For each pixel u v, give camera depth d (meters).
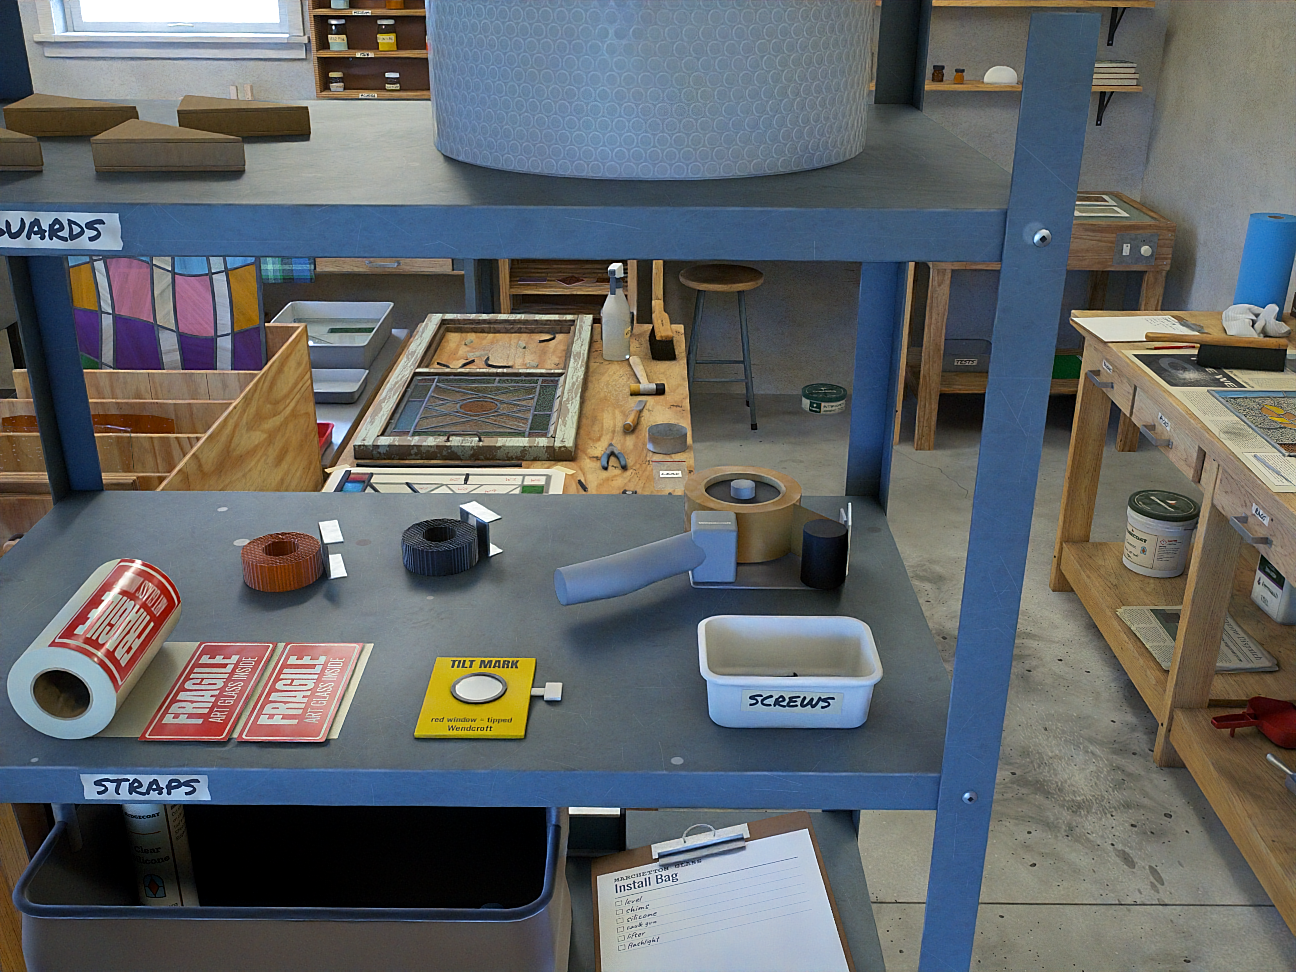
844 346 5.445
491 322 3.516
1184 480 4.680
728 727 0.890
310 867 1.231
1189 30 4.722
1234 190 4.349
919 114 1.046
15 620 1.021
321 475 2.649
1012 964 2.485
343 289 5.358
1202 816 2.904
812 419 5.241
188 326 2.509
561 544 1.152
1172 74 4.873
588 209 0.695
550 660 0.970
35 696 0.859
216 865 1.231
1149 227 4.582
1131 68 4.840
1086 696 3.357
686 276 4.973
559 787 0.847
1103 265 4.637
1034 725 3.233
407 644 0.990
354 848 1.222
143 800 0.853
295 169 0.794
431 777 0.845
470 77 0.793
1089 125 5.077
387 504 1.230
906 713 0.907
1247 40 4.261
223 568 1.105
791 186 0.751
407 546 1.094
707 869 1.257
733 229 0.699
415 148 0.871
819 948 1.130
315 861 1.228
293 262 4.681
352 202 0.700
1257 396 2.920
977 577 0.779
